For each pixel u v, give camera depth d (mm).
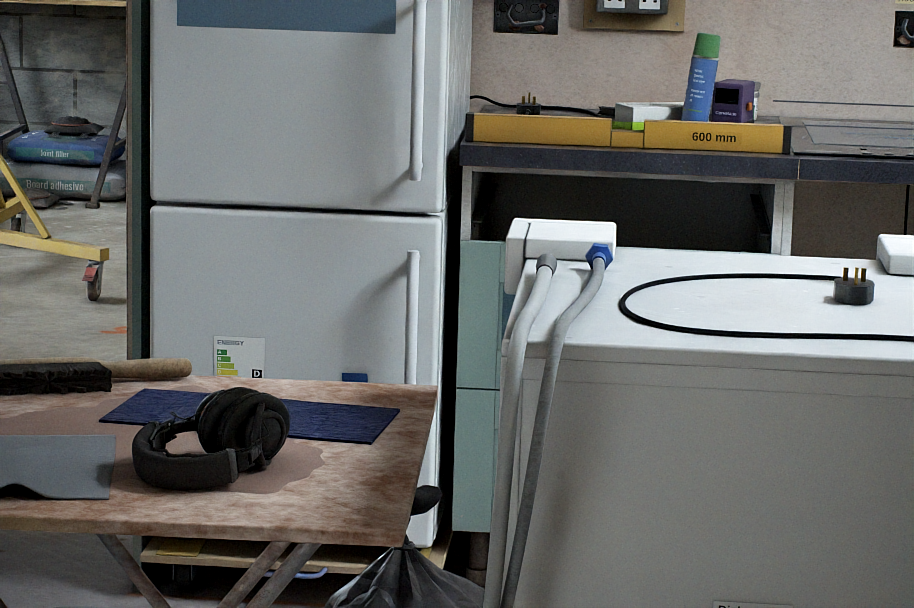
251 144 4073
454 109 4249
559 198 4664
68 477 2666
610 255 2885
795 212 4685
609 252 2885
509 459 2467
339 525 2521
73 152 8697
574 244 2950
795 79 4628
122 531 2519
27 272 7330
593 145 4118
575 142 4119
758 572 2528
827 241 4692
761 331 2572
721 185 4629
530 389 2506
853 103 4626
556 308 2662
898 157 4071
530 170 4151
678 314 2649
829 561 2518
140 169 4173
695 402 2493
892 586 2518
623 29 4637
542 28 4666
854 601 2525
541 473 2525
